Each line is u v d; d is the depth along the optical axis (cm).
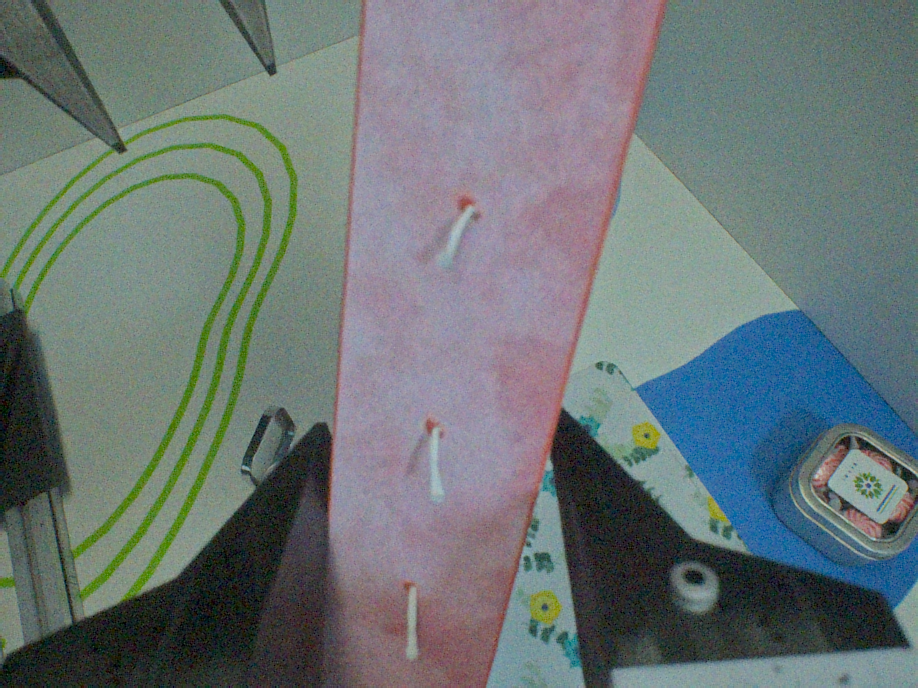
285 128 71.3
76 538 51.0
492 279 9.9
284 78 75.3
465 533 12.2
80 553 50.4
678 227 60.6
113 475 53.3
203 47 70.7
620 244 60.2
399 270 10.3
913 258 42.9
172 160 70.4
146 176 69.6
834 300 51.3
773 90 47.6
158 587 9.8
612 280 58.4
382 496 12.4
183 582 9.9
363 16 8.8
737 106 51.7
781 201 51.9
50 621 45.2
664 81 58.7
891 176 41.8
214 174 68.8
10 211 68.8
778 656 7.8
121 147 16.9
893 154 40.9
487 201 9.4
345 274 10.6
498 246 9.6
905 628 43.3
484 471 11.4
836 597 8.3
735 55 49.5
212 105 74.1
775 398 51.8
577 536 9.8
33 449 51.0
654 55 58.4
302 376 56.3
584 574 9.4
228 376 56.9
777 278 56.4
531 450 11.0
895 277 44.9
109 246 65.3
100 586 49.1
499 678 43.8
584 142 8.7
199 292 61.6
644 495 10.4
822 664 7.5
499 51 8.5
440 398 11.1
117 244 65.3
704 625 8.2
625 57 8.1
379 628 14.0
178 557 49.7
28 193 69.9
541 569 46.9
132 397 56.7
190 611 9.3
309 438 13.1
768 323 55.1
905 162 40.4
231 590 9.6
